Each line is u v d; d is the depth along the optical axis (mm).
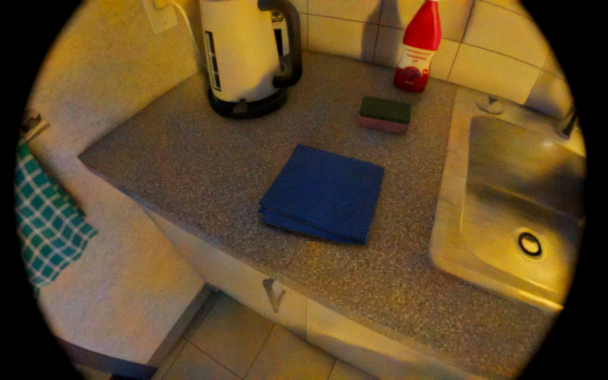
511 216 544
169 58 581
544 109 519
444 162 421
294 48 421
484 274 291
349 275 301
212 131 487
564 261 460
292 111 525
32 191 339
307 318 604
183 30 583
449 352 241
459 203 362
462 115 507
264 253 321
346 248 324
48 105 378
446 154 433
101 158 447
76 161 466
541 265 462
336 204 354
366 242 323
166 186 398
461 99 547
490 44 497
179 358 986
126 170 424
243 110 458
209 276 898
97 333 632
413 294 284
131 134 491
